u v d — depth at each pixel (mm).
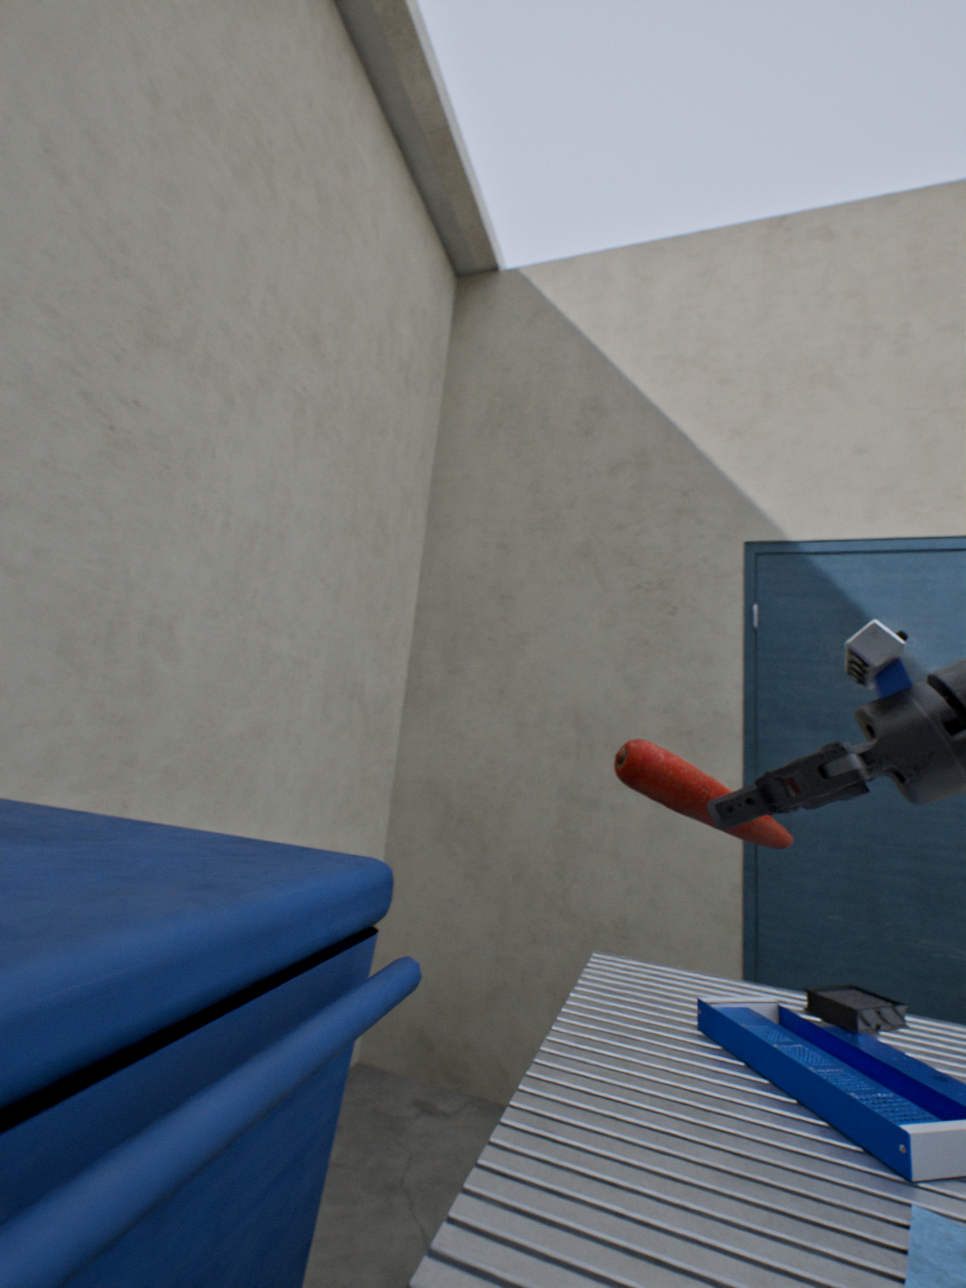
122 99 1241
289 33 1742
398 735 2514
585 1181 475
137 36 1271
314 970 499
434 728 2475
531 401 2696
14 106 1046
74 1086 683
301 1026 403
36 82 1080
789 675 2086
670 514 2361
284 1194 491
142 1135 278
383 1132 1850
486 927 2219
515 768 2324
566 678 2342
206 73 1452
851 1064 709
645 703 2222
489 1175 471
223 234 1516
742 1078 680
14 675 1067
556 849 2203
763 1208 470
